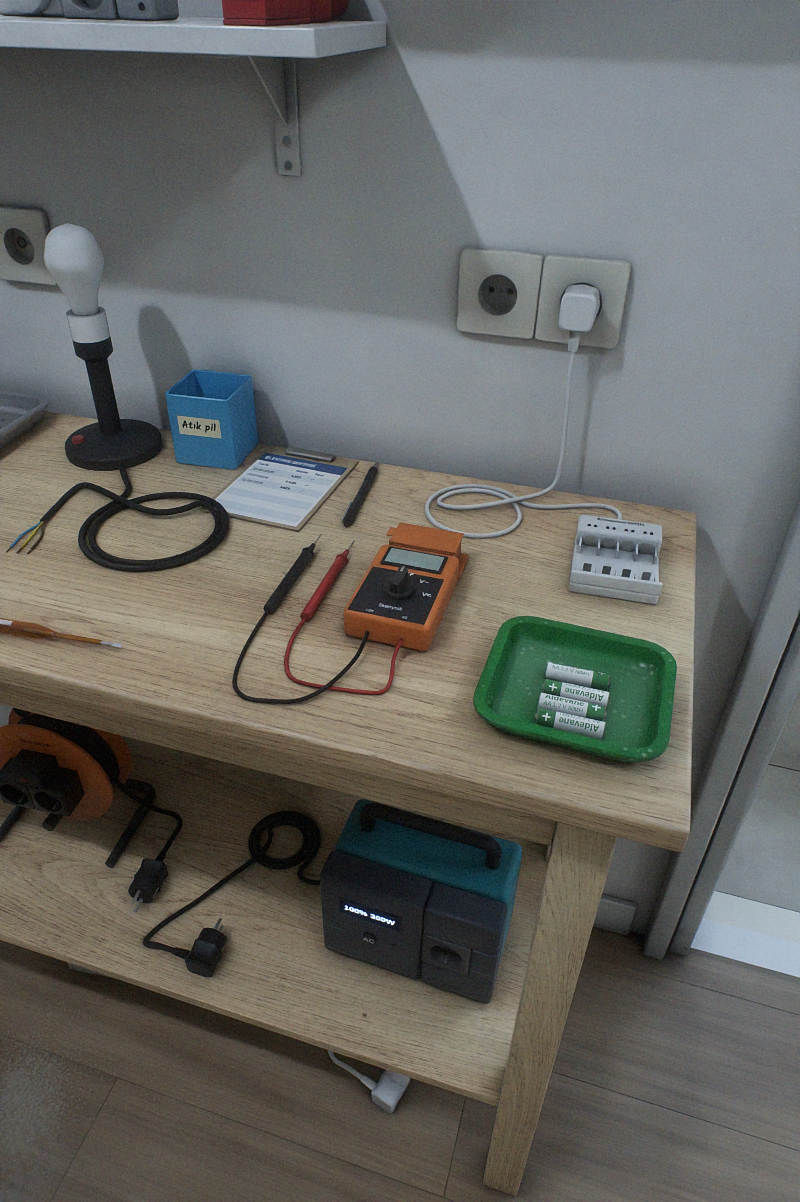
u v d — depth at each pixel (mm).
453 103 729
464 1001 1004
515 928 1083
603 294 776
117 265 921
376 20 710
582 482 904
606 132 707
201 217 860
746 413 808
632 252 756
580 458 888
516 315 812
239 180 825
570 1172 1066
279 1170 1064
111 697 640
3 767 1100
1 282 980
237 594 738
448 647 682
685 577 768
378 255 827
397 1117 1115
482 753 588
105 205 884
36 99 840
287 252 854
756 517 867
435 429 921
